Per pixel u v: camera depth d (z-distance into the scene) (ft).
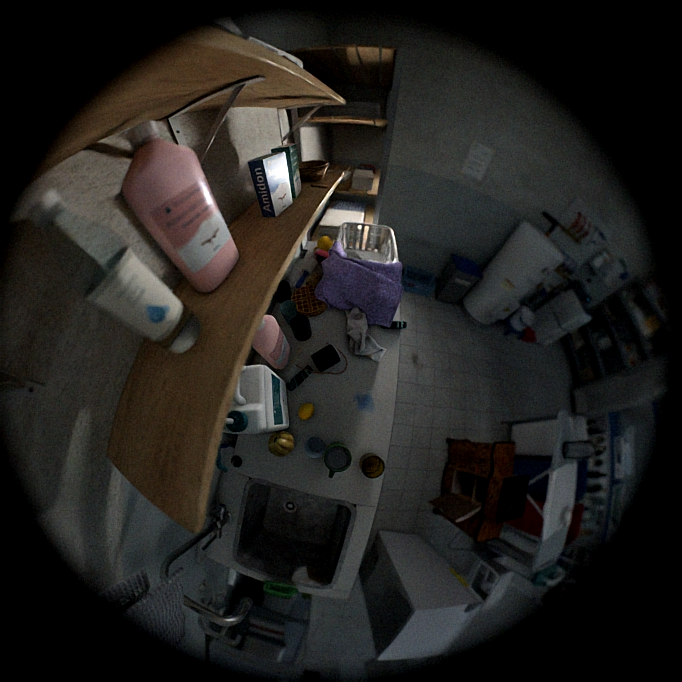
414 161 3.023
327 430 1.949
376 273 2.120
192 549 0.962
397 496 3.661
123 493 0.508
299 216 1.286
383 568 1.971
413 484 3.777
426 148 2.591
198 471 0.524
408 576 1.472
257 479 1.672
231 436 2.062
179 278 1.011
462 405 4.660
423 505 3.458
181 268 0.710
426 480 3.789
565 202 1.624
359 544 1.308
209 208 0.642
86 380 0.427
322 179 1.826
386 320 2.287
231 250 0.931
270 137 1.252
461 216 3.957
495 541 2.025
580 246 2.159
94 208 0.279
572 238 2.209
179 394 0.666
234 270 1.002
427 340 5.672
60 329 0.278
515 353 5.343
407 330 5.846
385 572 1.834
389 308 2.151
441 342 5.631
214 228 0.730
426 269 6.396
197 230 0.632
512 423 4.180
